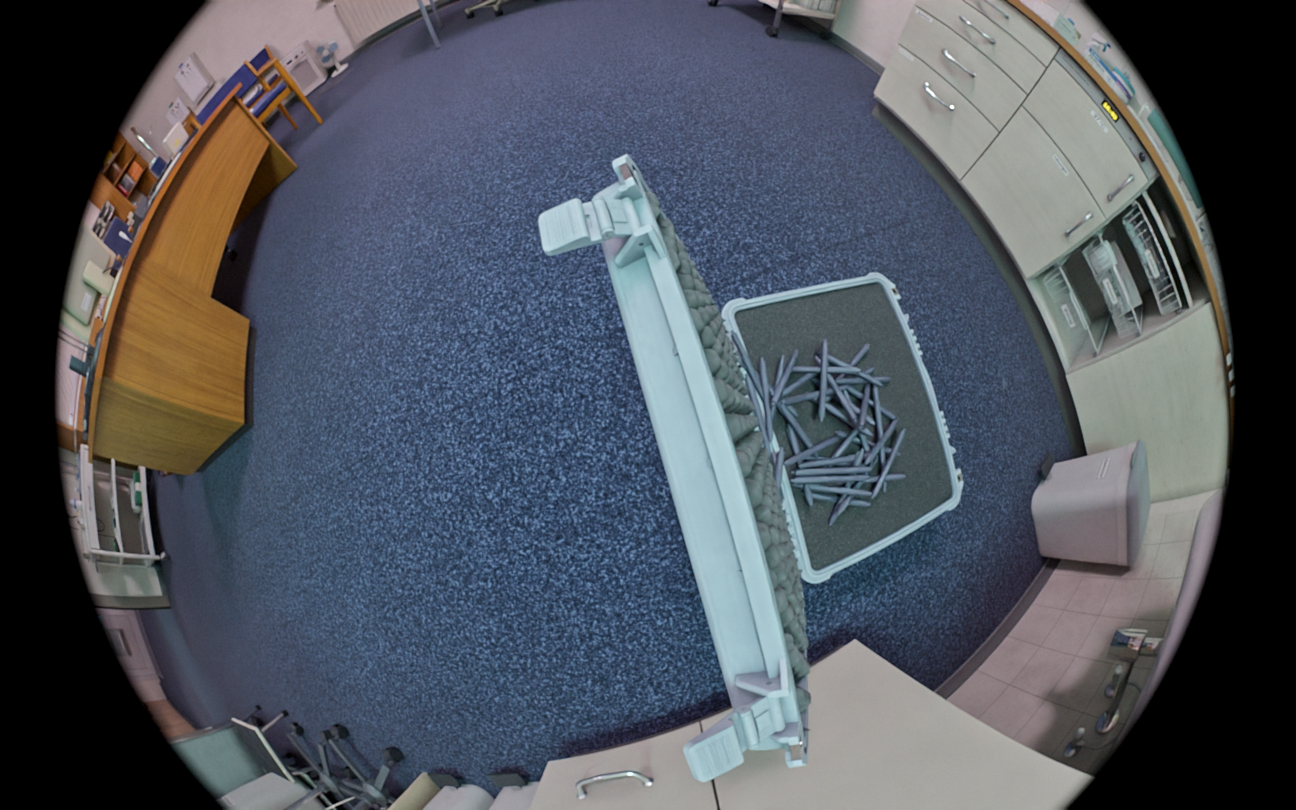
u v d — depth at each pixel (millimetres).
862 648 498
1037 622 455
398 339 814
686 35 1170
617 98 1017
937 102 684
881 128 1007
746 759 359
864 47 1097
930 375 769
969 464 711
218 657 494
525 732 586
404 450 748
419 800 404
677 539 701
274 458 741
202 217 483
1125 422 394
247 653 547
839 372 564
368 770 486
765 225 868
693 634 652
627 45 1140
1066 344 666
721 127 969
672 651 643
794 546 540
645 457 740
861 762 244
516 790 498
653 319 244
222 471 726
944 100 652
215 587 602
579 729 593
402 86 1182
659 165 923
